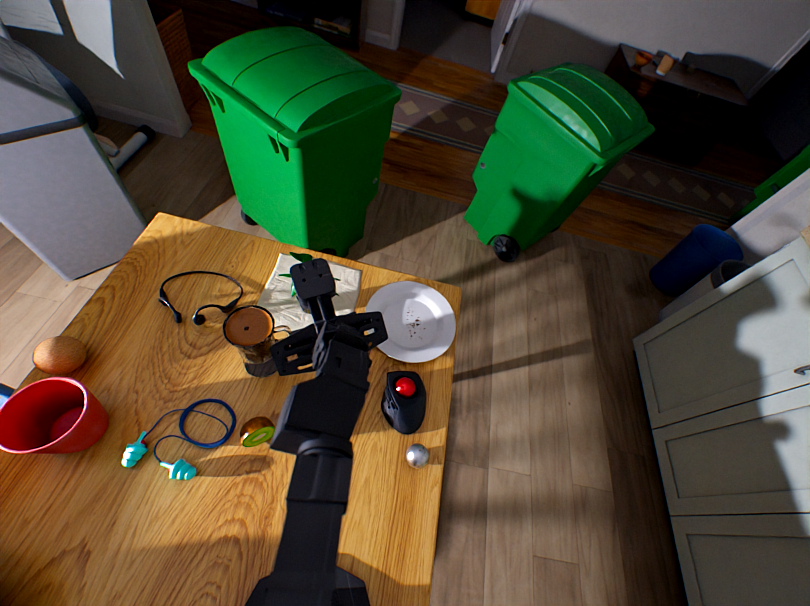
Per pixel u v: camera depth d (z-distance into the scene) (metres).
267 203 1.439
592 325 1.901
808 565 0.938
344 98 1.122
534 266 2.045
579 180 1.468
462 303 1.805
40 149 1.098
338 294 0.814
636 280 2.156
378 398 0.708
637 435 1.614
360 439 0.662
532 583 1.236
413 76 2.906
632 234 2.387
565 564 1.287
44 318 1.370
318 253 0.864
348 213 1.563
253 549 0.548
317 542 0.242
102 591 0.492
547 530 1.334
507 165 1.707
